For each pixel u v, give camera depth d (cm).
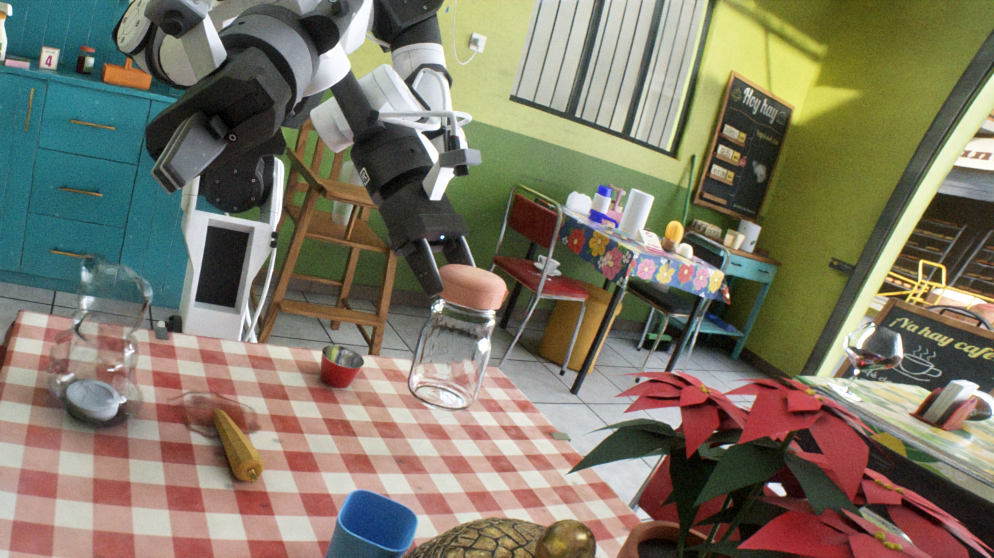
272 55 48.8
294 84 49.7
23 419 63.2
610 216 309.6
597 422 245.6
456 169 67.9
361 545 44.1
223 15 60.5
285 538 55.5
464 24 289.8
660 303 292.5
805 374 317.7
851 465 29.7
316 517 59.3
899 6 294.8
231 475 63.1
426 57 99.5
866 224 299.5
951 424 119.5
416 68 99.1
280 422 74.6
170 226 252.3
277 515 58.5
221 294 114.3
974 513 80.8
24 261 246.6
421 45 99.7
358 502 50.0
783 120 346.9
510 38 296.0
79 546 48.8
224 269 114.0
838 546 28.3
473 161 66.7
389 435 76.6
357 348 271.3
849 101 316.7
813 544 28.7
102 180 241.7
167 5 46.4
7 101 225.7
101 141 236.8
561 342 297.5
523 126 312.9
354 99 72.6
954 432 118.0
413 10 98.6
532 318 354.1
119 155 239.7
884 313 254.3
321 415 77.9
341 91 73.7
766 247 370.2
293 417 76.2
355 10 55.4
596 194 293.6
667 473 85.5
